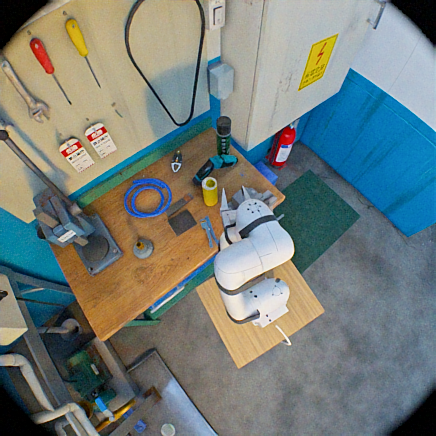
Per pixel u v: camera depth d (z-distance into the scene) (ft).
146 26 2.137
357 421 4.448
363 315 5.371
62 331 4.578
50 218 2.102
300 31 2.588
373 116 4.995
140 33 2.155
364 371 4.877
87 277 3.020
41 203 2.350
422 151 4.512
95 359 4.539
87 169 2.996
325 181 6.838
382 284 5.651
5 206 2.513
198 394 4.768
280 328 2.722
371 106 4.889
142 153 3.519
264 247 1.535
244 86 3.084
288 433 4.428
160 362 5.005
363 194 6.609
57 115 2.225
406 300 5.475
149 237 3.239
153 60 2.476
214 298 2.861
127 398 4.448
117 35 2.031
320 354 5.060
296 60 2.990
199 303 5.527
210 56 2.976
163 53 2.486
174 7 2.151
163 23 2.218
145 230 3.280
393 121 4.678
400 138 4.768
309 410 4.603
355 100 5.117
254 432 4.455
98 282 2.996
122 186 3.563
